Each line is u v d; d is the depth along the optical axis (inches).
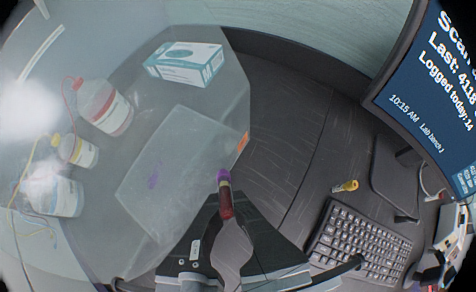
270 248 3.17
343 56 10.31
